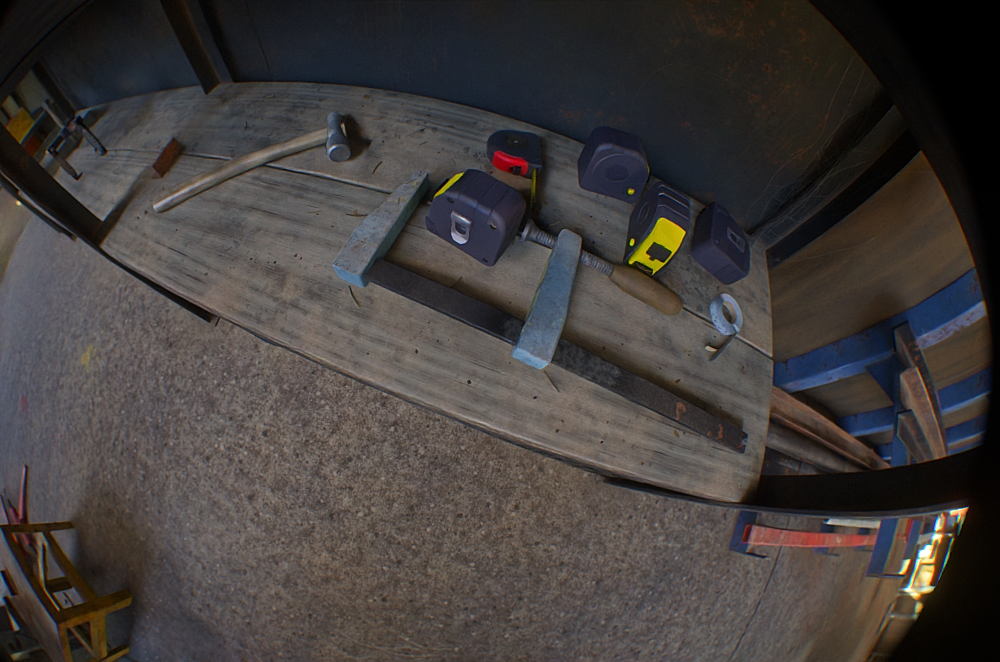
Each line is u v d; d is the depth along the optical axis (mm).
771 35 129
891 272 205
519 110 430
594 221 369
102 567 495
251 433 664
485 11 289
